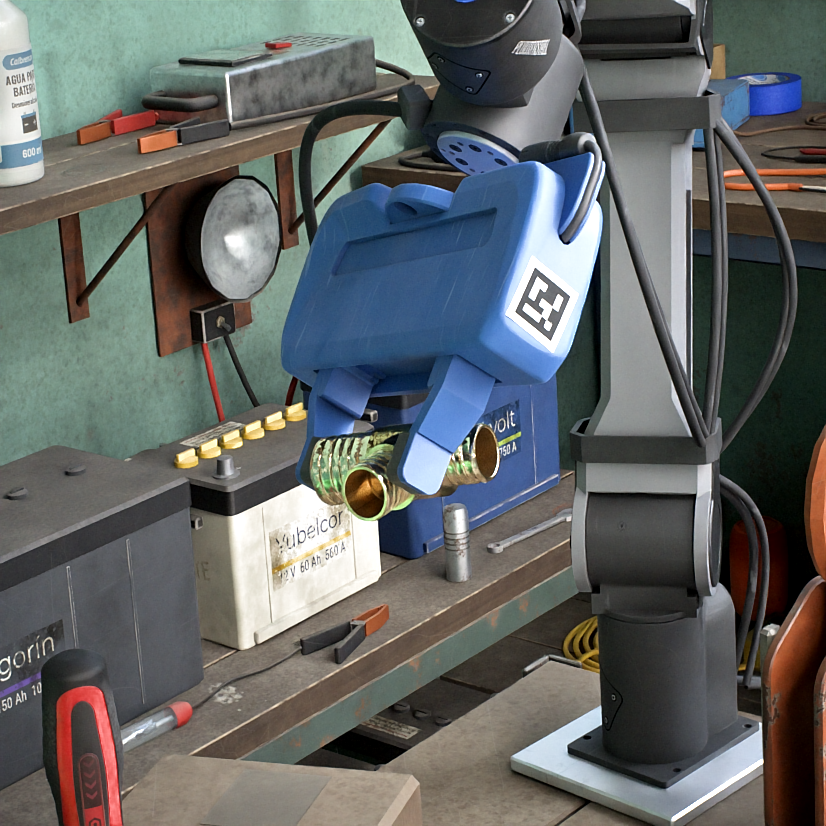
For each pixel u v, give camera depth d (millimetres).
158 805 1099
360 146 2794
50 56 2573
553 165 840
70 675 919
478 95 871
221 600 2334
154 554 2186
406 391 911
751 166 1213
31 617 2069
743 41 3224
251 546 2319
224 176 2809
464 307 822
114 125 2552
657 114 1213
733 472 3427
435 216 882
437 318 839
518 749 1339
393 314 877
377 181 2972
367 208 928
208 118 2548
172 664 2226
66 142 2544
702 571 1235
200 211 2695
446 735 1365
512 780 1301
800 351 3290
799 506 3360
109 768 934
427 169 2921
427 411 833
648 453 1240
